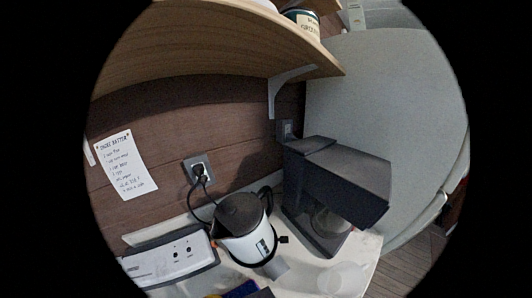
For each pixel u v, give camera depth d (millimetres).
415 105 137
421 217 137
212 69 199
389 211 242
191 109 226
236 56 160
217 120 285
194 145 261
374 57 175
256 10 58
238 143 363
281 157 546
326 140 304
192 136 250
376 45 152
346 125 324
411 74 115
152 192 193
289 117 487
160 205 214
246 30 89
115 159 98
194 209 301
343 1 283
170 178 230
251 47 135
